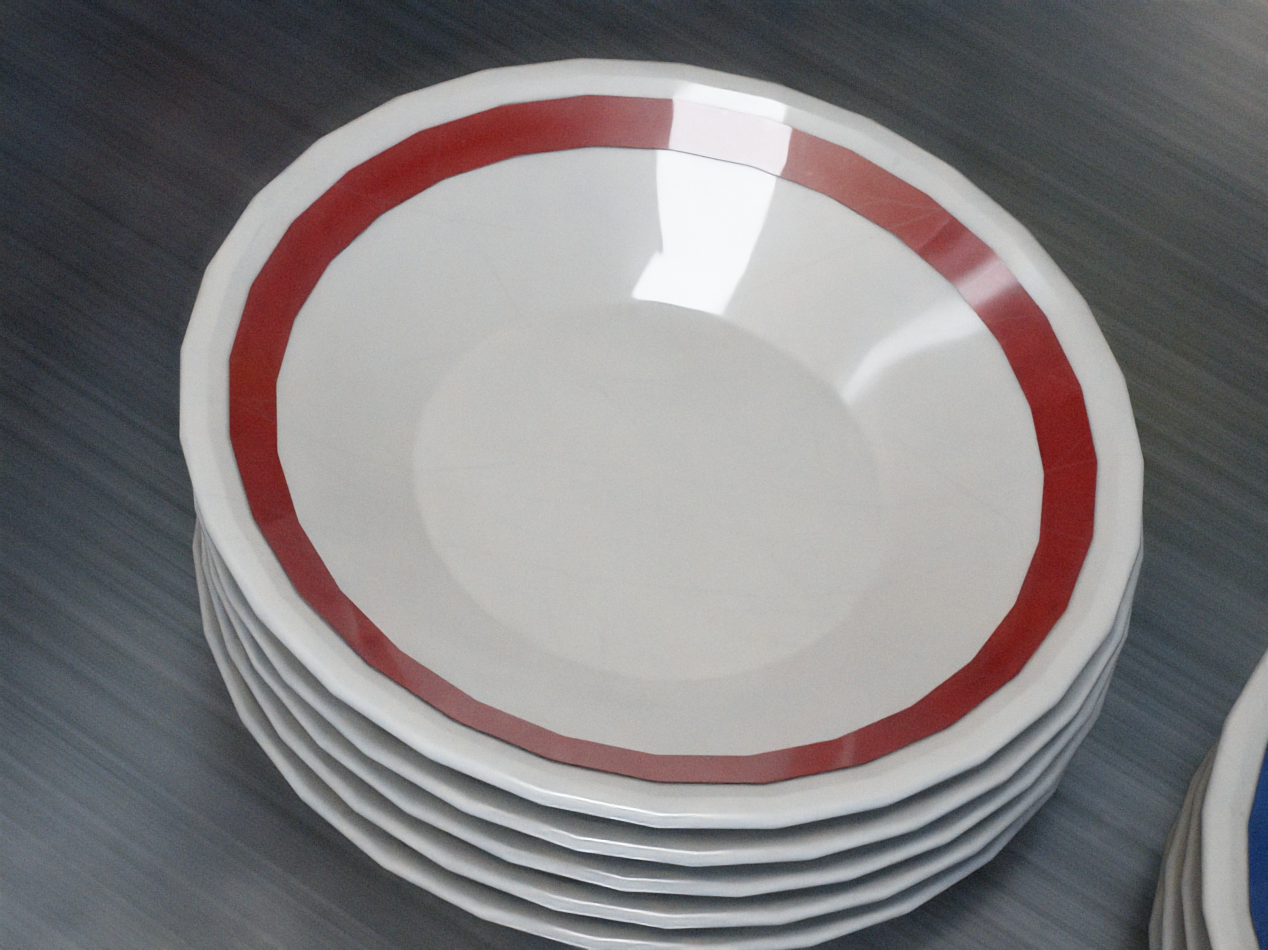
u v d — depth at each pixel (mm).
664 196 381
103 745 367
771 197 381
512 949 357
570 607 349
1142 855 375
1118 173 445
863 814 328
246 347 349
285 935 355
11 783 363
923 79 452
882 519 363
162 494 391
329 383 356
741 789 322
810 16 457
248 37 441
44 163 422
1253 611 400
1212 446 416
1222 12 469
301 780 346
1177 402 420
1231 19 468
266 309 354
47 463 392
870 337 375
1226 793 336
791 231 380
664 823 318
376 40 444
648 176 381
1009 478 360
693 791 321
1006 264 373
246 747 370
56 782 364
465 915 359
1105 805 379
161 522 388
